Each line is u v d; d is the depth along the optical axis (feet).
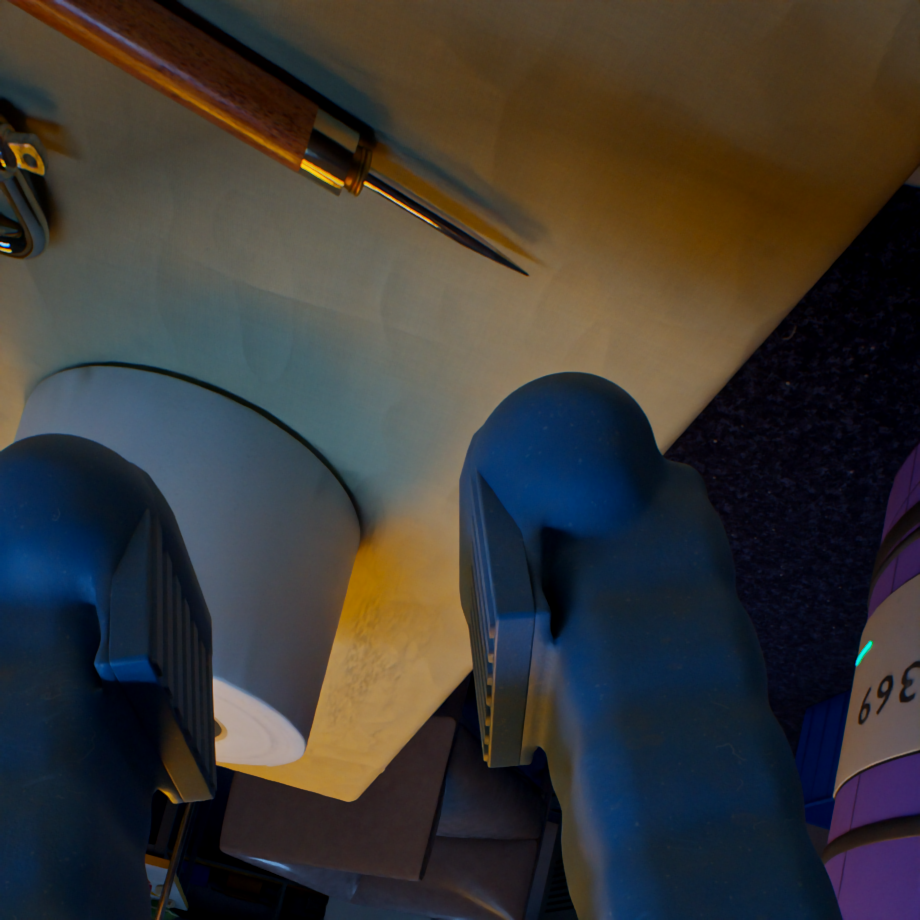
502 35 0.622
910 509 1.775
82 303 0.992
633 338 0.854
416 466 1.140
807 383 4.249
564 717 0.416
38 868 0.362
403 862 7.092
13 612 0.423
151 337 1.020
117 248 0.901
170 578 0.457
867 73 0.592
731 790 0.357
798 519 5.248
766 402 4.426
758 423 4.576
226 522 1.074
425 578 1.427
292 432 1.133
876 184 0.661
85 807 0.385
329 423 1.096
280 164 0.763
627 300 0.813
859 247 3.526
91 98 0.745
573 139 0.681
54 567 0.416
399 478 1.175
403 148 0.722
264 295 0.915
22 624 0.420
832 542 5.383
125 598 0.413
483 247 0.765
